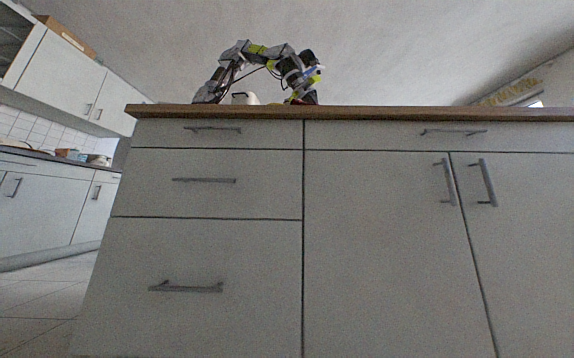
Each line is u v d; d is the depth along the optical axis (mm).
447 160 500
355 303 406
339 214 462
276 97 2656
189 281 424
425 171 492
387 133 526
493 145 510
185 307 409
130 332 397
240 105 526
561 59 1813
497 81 2232
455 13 1457
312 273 425
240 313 404
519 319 393
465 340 384
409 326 392
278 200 475
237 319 401
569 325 389
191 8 1457
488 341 383
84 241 1421
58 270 1095
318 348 384
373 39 1699
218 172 500
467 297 406
